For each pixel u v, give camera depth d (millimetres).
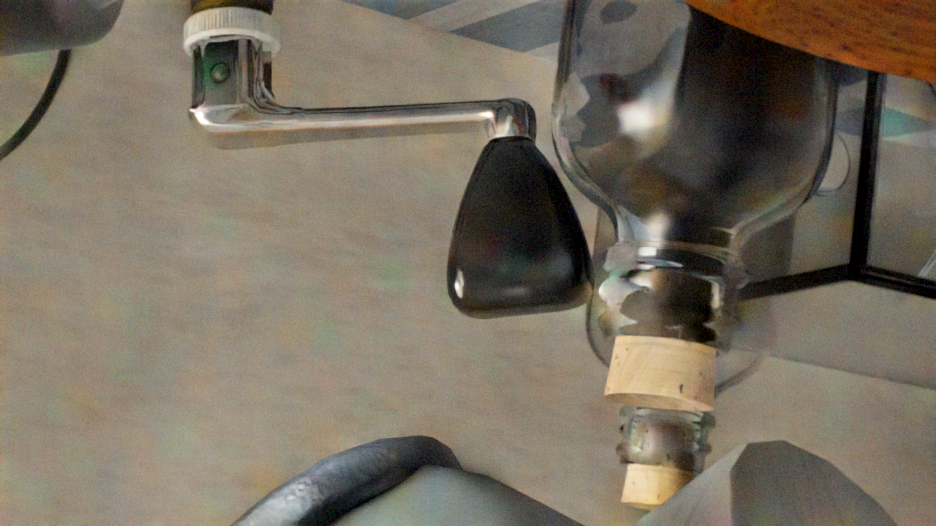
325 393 558
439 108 361
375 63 572
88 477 529
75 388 529
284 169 558
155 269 540
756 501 134
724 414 610
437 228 575
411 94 575
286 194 557
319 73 564
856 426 631
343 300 562
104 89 538
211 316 546
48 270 528
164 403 539
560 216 350
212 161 549
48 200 530
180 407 540
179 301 543
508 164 355
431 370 571
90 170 535
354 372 562
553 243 349
